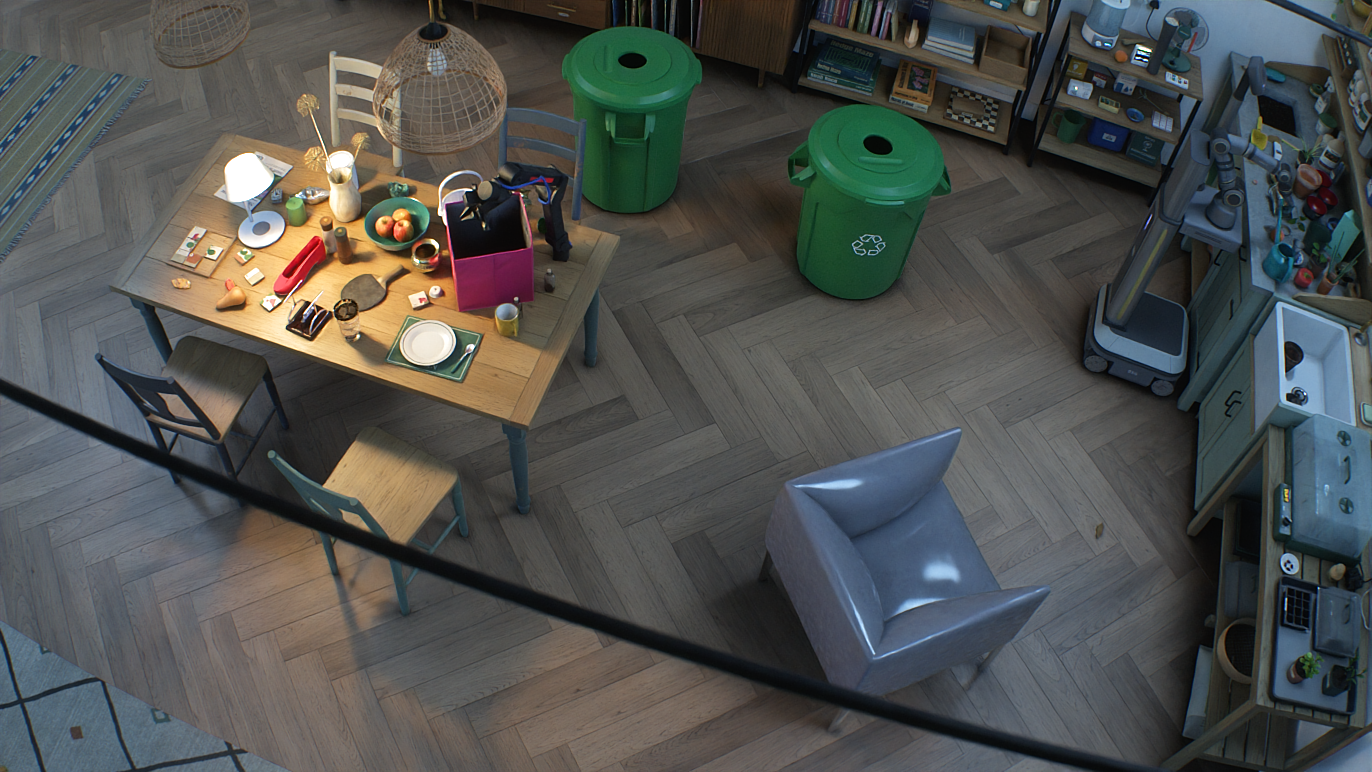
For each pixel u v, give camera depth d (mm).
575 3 5774
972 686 4078
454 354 3871
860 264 4913
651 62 4868
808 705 4002
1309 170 4516
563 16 5867
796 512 3656
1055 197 5661
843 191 4560
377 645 4005
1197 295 5042
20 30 6033
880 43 5535
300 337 3871
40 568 4012
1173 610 4304
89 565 4052
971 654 3747
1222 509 4326
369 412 4595
